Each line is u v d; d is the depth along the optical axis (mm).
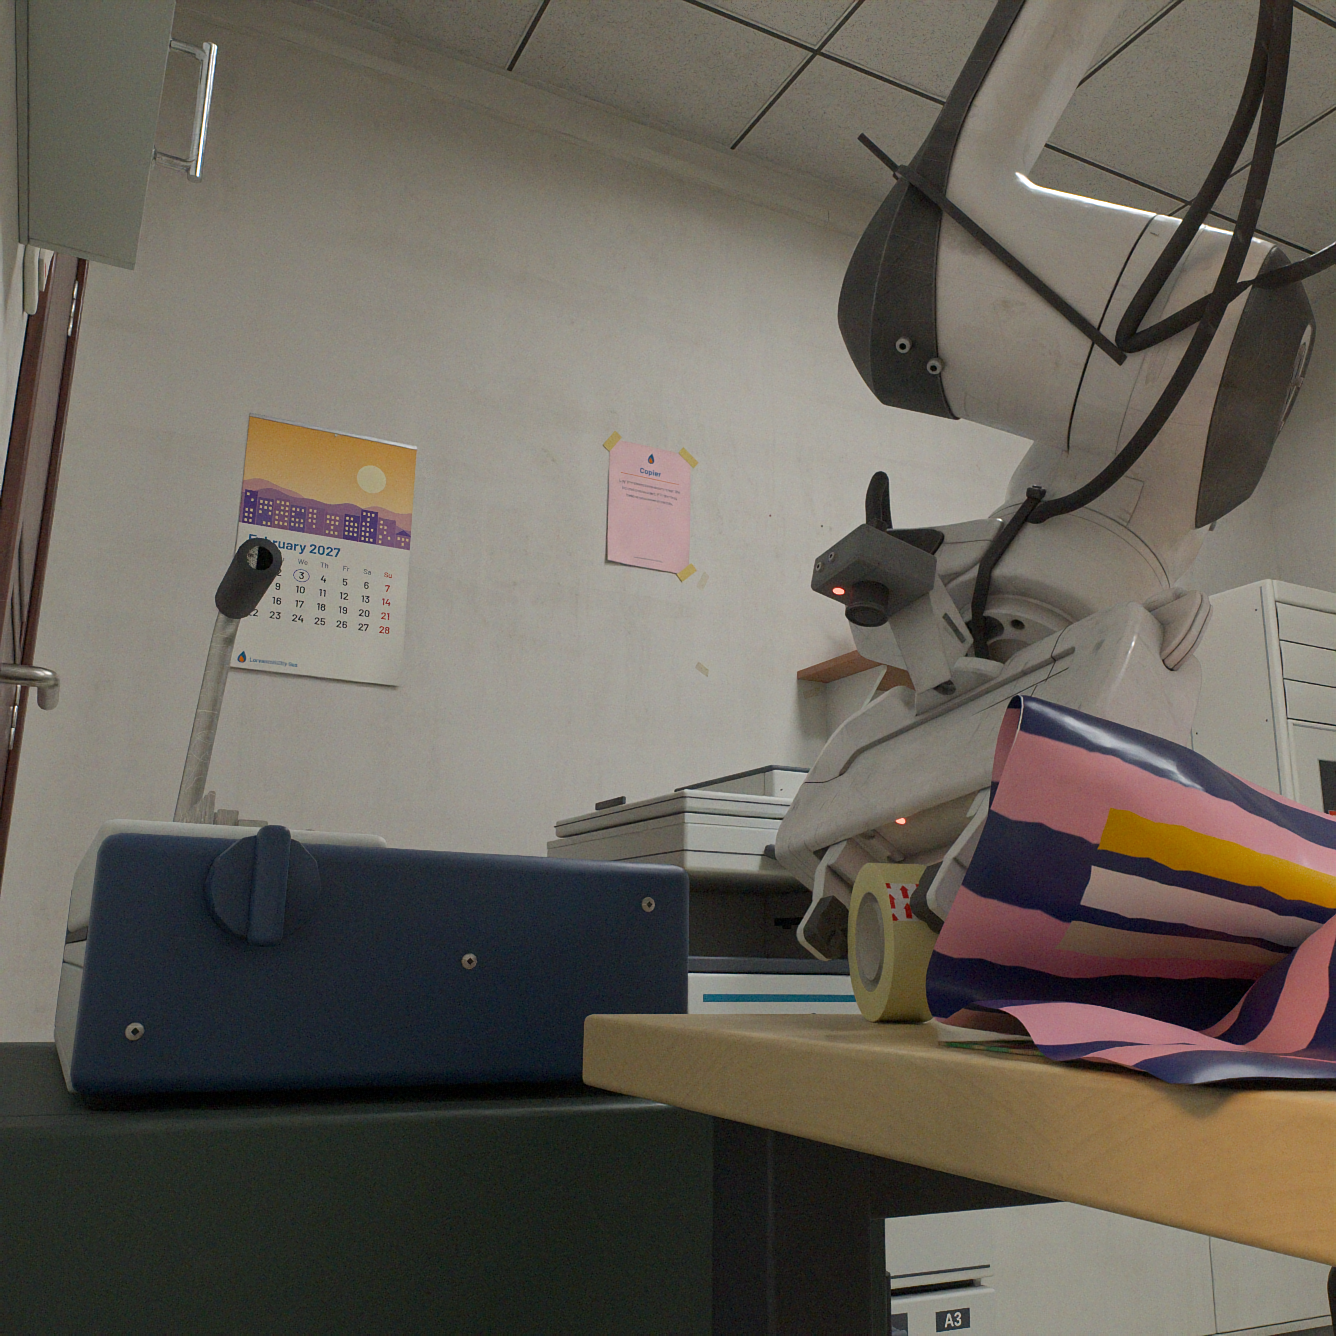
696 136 3079
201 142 876
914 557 474
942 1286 2017
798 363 3112
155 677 2267
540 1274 489
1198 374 442
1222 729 3313
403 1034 508
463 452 2640
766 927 2552
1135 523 496
